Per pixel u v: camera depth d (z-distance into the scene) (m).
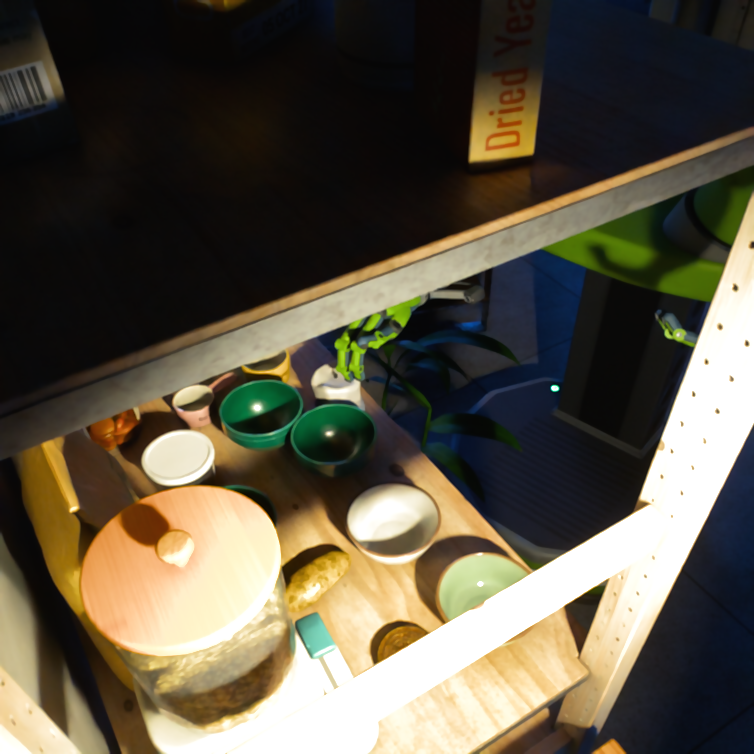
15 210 0.308
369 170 0.323
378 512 0.974
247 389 1.092
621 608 0.716
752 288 0.438
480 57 0.284
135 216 0.301
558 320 2.694
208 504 0.570
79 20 0.415
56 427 0.239
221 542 0.544
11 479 1.104
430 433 2.309
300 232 0.288
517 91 0.297
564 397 1.943
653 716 1.662
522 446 1.918
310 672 0.664
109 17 0.488
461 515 0.987
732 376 0.479
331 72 0.406
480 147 0.311
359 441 1.058
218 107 0.377
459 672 0.831
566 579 0.559
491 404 2.035
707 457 0.529
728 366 0.478
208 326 0.248
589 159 0.324
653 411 1.771
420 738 0.780
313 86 0.393
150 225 0.296
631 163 0.320
